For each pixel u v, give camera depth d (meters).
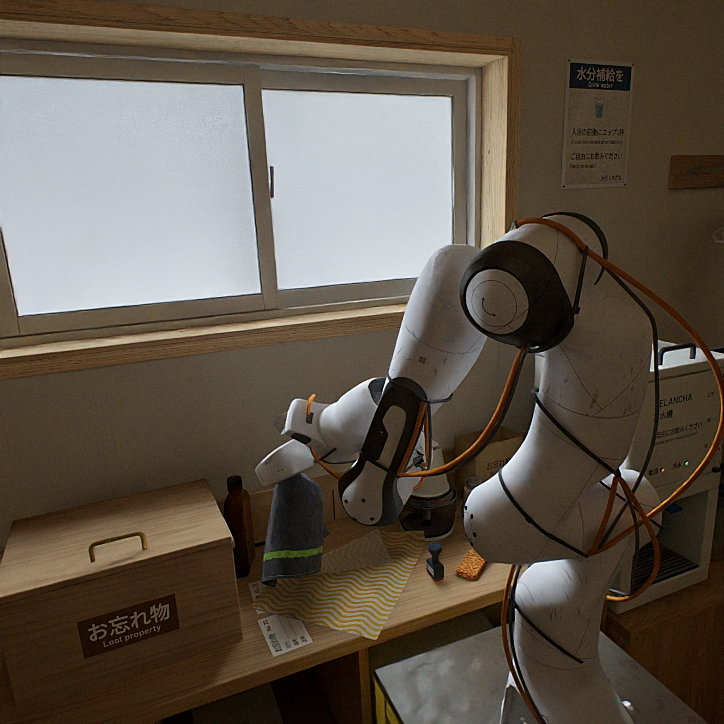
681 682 1.398
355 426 0.850
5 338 1.158
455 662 0.938
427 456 0.758
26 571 0.905
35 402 1.109
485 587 1.145
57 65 1.096
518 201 1.429
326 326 1.302
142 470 1.218
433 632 1.263
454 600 1.111
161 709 0.903
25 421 1.110
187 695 0.917
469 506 0.722
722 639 1.428
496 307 0.549
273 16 1.119
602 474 0.636
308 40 1.153
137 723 0.892
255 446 1.306
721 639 1.426
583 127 1.461
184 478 1.258
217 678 0.948
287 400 1.312
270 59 1.234
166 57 1.157
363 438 0.863
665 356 1.285
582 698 0.732
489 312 0.557
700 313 1.788
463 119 1.482
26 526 1.043
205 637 0.999
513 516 0.677
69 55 1.101
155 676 0.958
